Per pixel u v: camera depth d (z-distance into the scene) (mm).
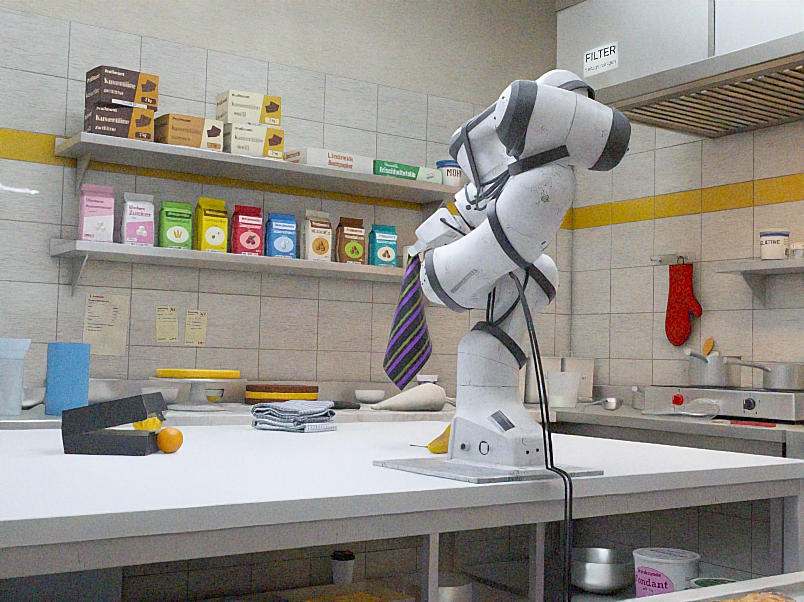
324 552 3932
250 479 1577
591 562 4071
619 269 4468
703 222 4099
